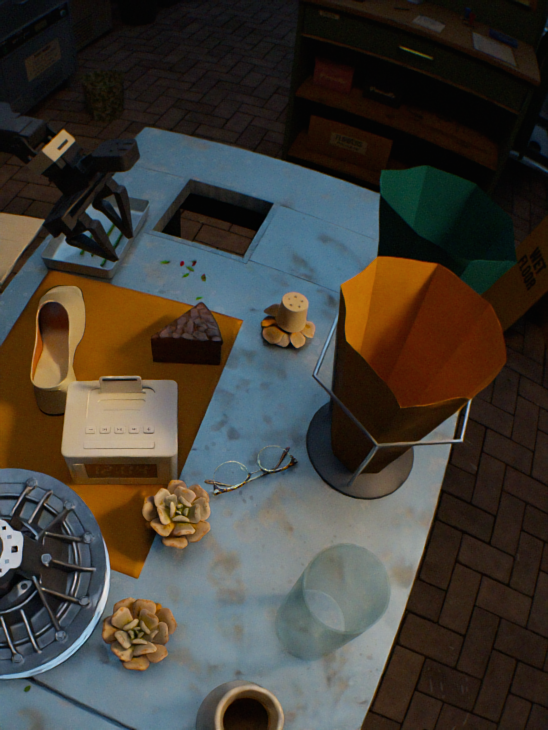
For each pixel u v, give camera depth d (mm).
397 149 2282
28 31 2090
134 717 765
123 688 778
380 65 1822
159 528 777
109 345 960
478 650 1643
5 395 935
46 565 749
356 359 597
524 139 1749
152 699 772
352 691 765
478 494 1813
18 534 719
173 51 2850
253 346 952
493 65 1366
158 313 980
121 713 767
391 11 1443
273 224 1053
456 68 1483
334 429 816
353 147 2138
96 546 793
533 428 1894
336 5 1450
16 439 907
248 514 854
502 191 2368
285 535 842
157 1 2909
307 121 2350
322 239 1038
